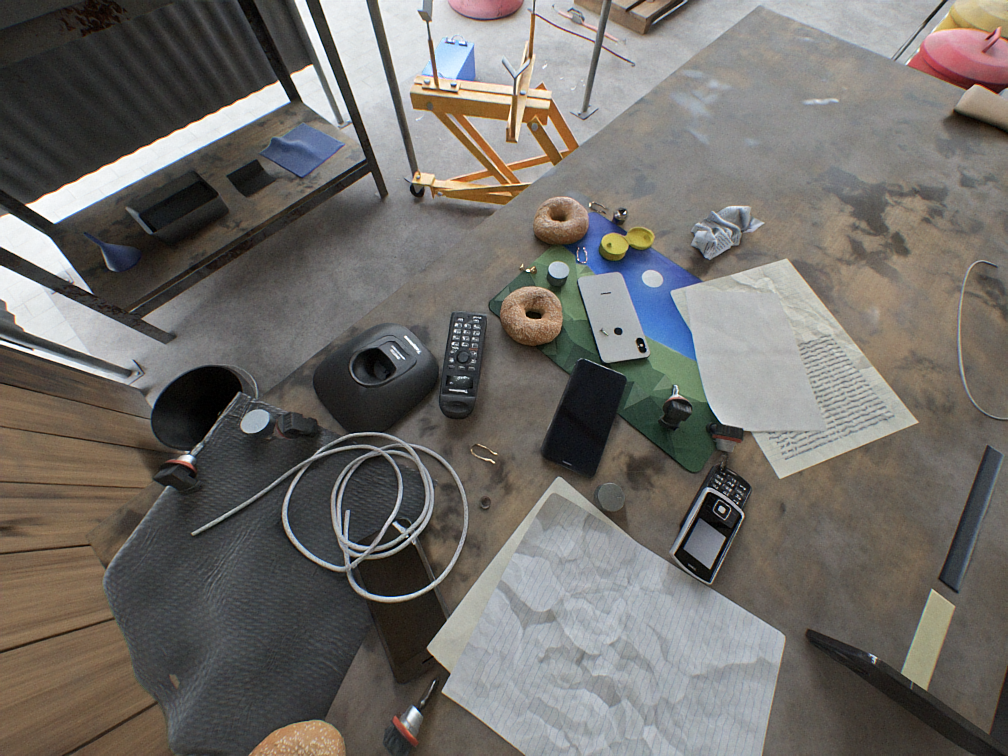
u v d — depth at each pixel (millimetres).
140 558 343
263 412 386
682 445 400
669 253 511
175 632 322
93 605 575
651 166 581
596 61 1672
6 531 562
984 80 1137
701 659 325
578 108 1896
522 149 1768
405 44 2119
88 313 1351
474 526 365
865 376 441
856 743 305
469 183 1546
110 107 1225
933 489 390
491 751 298
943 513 381
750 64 702
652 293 480
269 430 387
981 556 365
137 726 499
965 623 342
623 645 327
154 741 500
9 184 1169
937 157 606
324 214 1572
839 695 318
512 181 1511
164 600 332
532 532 361
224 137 1459
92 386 1017
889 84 687
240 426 398
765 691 316
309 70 1996
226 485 373
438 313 462
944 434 415
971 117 642
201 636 321
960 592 352
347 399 388
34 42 714
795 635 335
